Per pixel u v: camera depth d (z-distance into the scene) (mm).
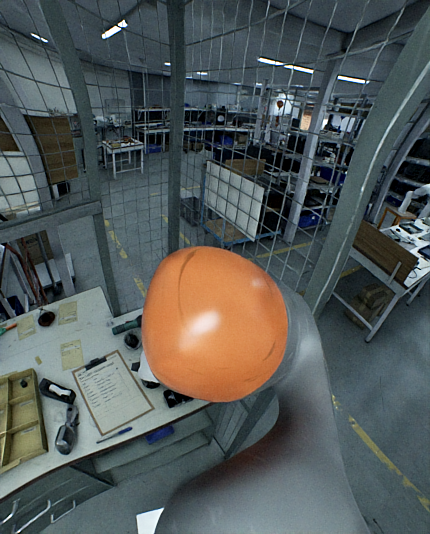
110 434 821
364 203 367
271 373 203
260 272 209
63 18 506
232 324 166
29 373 919
